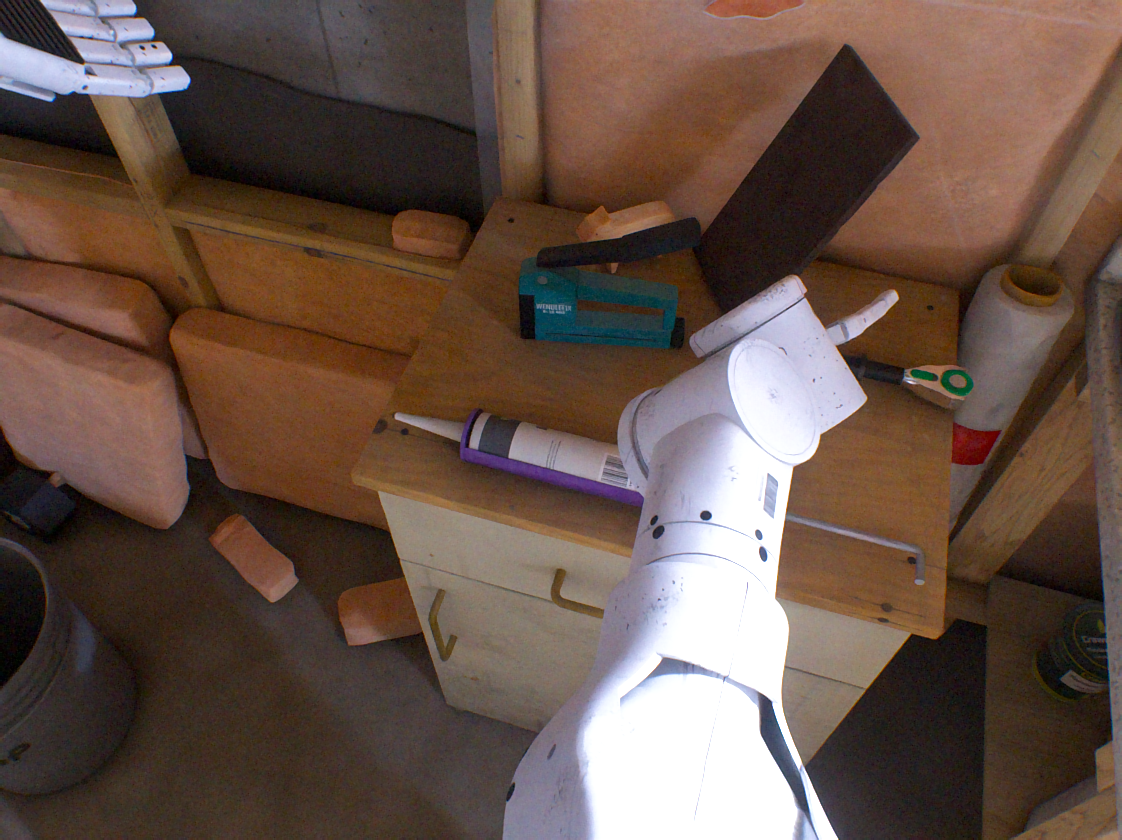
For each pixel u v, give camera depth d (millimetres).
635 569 446
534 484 854
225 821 1409
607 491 814
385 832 1402
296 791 1438
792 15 853
